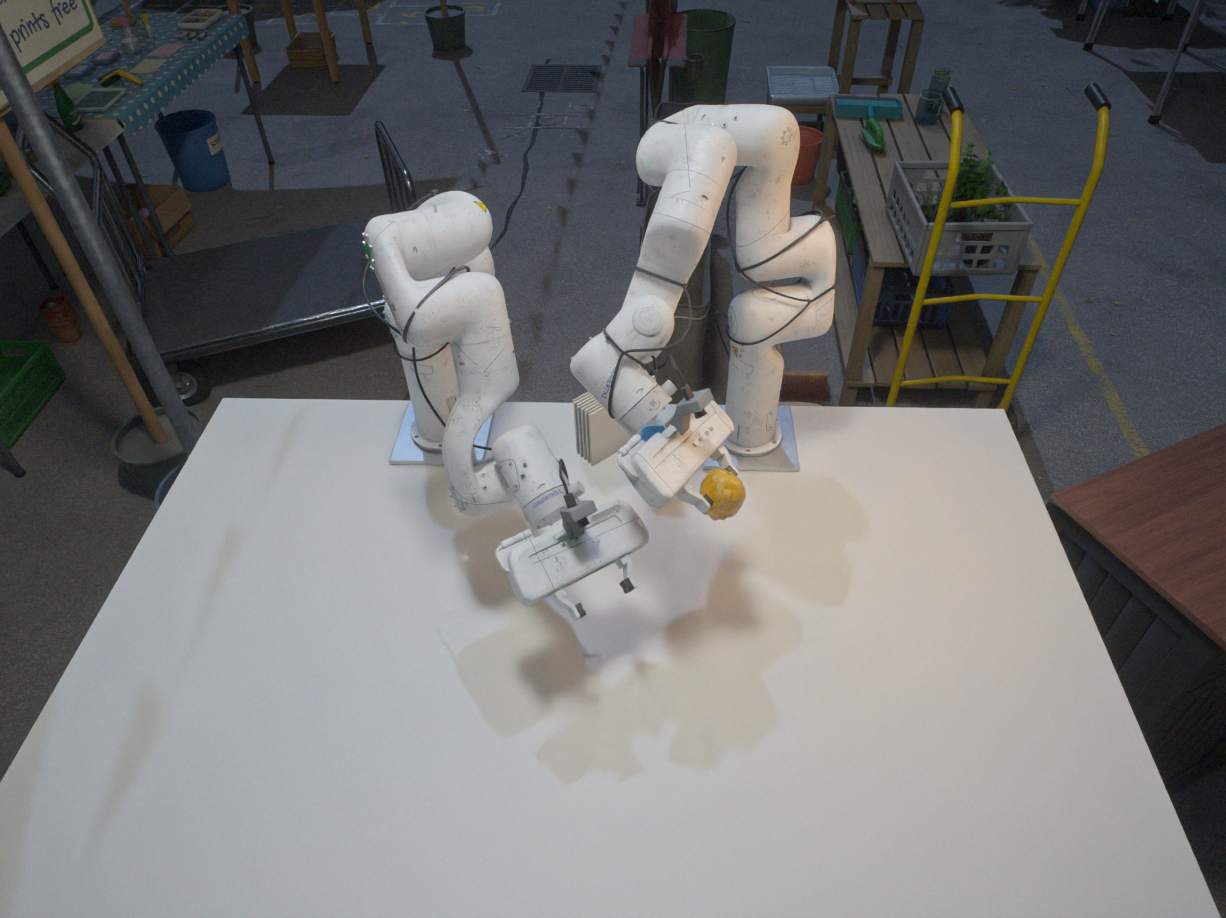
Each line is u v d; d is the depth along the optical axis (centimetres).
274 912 104.6
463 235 116.4
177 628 135.0
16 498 278.6
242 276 317.6
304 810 113.6
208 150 418.8
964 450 160.2
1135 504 144.8
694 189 114.9
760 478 156.0
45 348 310.9
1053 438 288.7
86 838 111.6
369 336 338.9
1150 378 310.2
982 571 139.8
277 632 134.1
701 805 113.0
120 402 312.7
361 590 139.6
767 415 154.1
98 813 113.9
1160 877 105.4
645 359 119.7
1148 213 395.5
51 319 330.4
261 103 511.2
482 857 108.8
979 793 113.4
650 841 109.8
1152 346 323.7
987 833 109.6
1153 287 352.0
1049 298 233.9
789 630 132.4
